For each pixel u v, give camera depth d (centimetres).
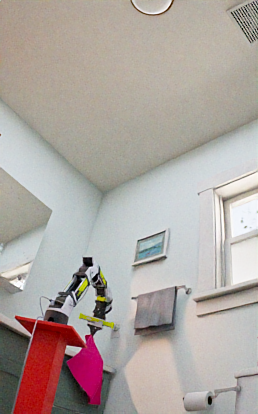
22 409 85.9
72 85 209.4
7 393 104.3
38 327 107.0
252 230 164.4
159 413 120.9
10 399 104.0
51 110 227.2
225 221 186.9
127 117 224.0
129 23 171.1
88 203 266.1
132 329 165.7
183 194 210.6
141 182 254.5
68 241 233.2
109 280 204.9
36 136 242.3
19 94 218.9
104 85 206.8
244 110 204.1
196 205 195.5
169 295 156.0
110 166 261.2
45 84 210.7
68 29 177.7
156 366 140.2
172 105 211.4
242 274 154.2
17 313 176.7
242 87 191.5
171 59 185.9
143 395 132.8
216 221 176.9
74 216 247.5
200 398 104.5
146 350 150.5
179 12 161.2
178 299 159.3
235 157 198.4
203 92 199.9
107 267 214.9
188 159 231.8
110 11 166.2
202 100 204.6
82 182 269.1
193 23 165.1
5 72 205.1
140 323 155.8
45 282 202.9
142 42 179.9
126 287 190.4
